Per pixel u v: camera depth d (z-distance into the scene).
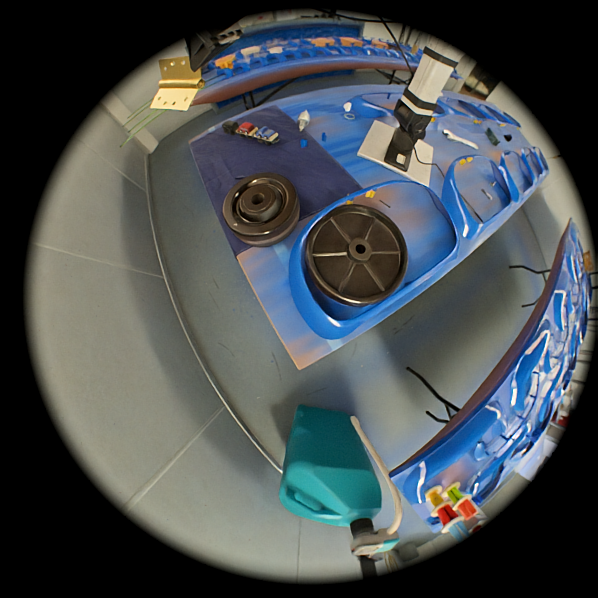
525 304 1.115
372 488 0.461
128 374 0.489
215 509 0.381
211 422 0.793
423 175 0.369
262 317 1.105
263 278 0.357
